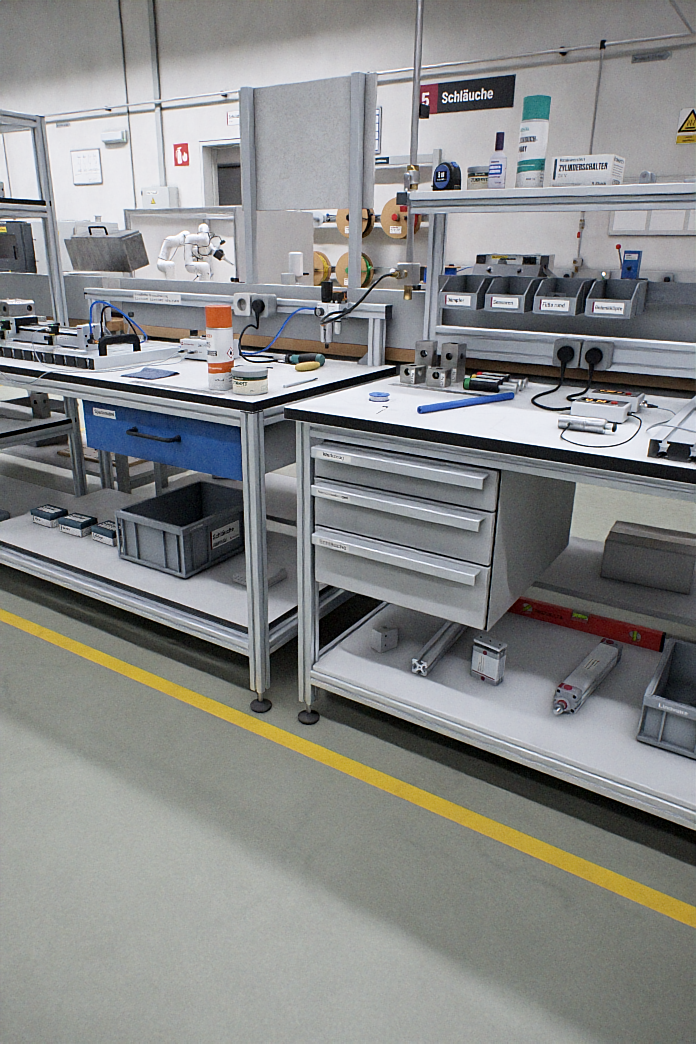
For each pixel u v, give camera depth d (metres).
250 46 6.158
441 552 1.565
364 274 5.938
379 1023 1.187
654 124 4.750
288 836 1.562
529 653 1.939
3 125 2.720
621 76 4.772
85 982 1.247
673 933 1.351
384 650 1.938
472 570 1.522
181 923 1.358
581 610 2.566
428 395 1.785
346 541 1.665
